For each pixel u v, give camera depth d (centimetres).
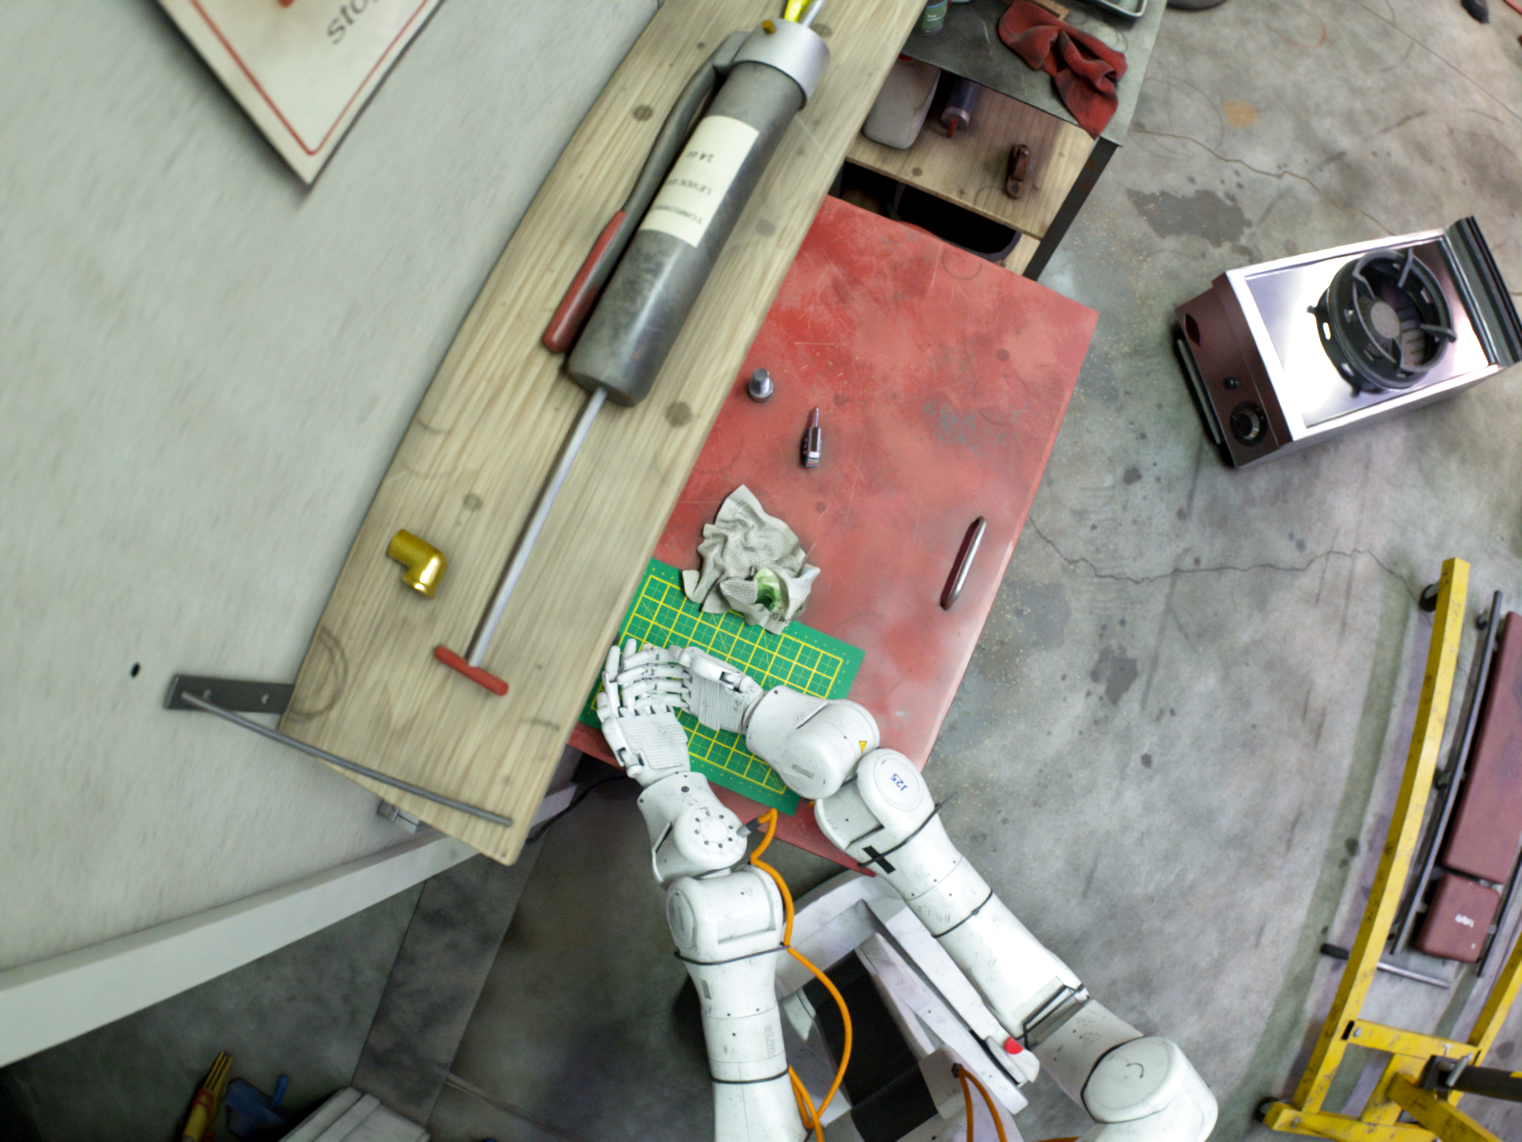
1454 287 195.8
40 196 25.3
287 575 57.3
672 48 71.3
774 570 117.6
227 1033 190.1
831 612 120.8
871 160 173.0
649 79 70.8
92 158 27.2
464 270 64.3
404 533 62.9
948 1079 99.3
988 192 172.2
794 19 70.7
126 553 39.6
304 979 193.6
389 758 62.2
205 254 37.1
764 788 116.9
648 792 100.0
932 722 118.7
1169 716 206.2
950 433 124.6
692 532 122.2
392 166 49.1
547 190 69.0
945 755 204.6
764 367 125.8
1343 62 238.6
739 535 119.7
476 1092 190.2
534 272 67.9
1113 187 227.5
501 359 66.8
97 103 25.9
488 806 61.8
